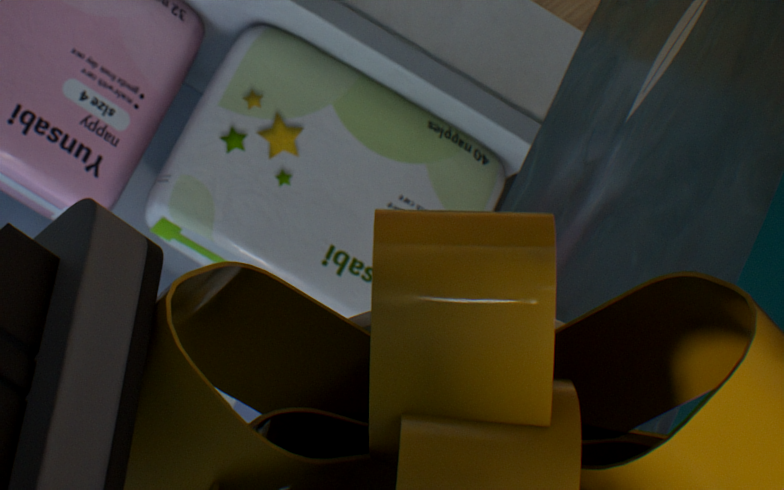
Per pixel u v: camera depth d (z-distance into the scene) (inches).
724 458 6.30
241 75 90.77
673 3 24.09
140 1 93.50
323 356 7.06
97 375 6.12
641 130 22.18
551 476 6.12
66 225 6.72
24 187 92.08
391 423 6.24
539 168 26.27
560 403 6.29
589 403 7.10
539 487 6.11
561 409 6.27
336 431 6.88
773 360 6.32
